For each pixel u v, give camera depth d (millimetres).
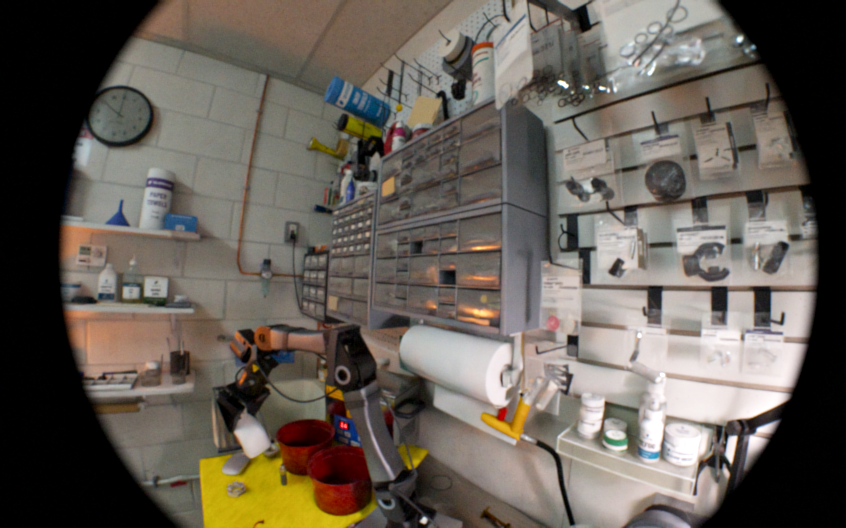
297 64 1344
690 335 408
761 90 323
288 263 1489
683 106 421
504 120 533
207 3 882
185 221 990
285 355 1369
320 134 1629
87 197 874
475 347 550
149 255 1051
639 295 469
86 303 805
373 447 500
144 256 1037
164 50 1048
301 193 1550
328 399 848
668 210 441
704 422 368
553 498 547
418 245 755
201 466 616
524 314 539
